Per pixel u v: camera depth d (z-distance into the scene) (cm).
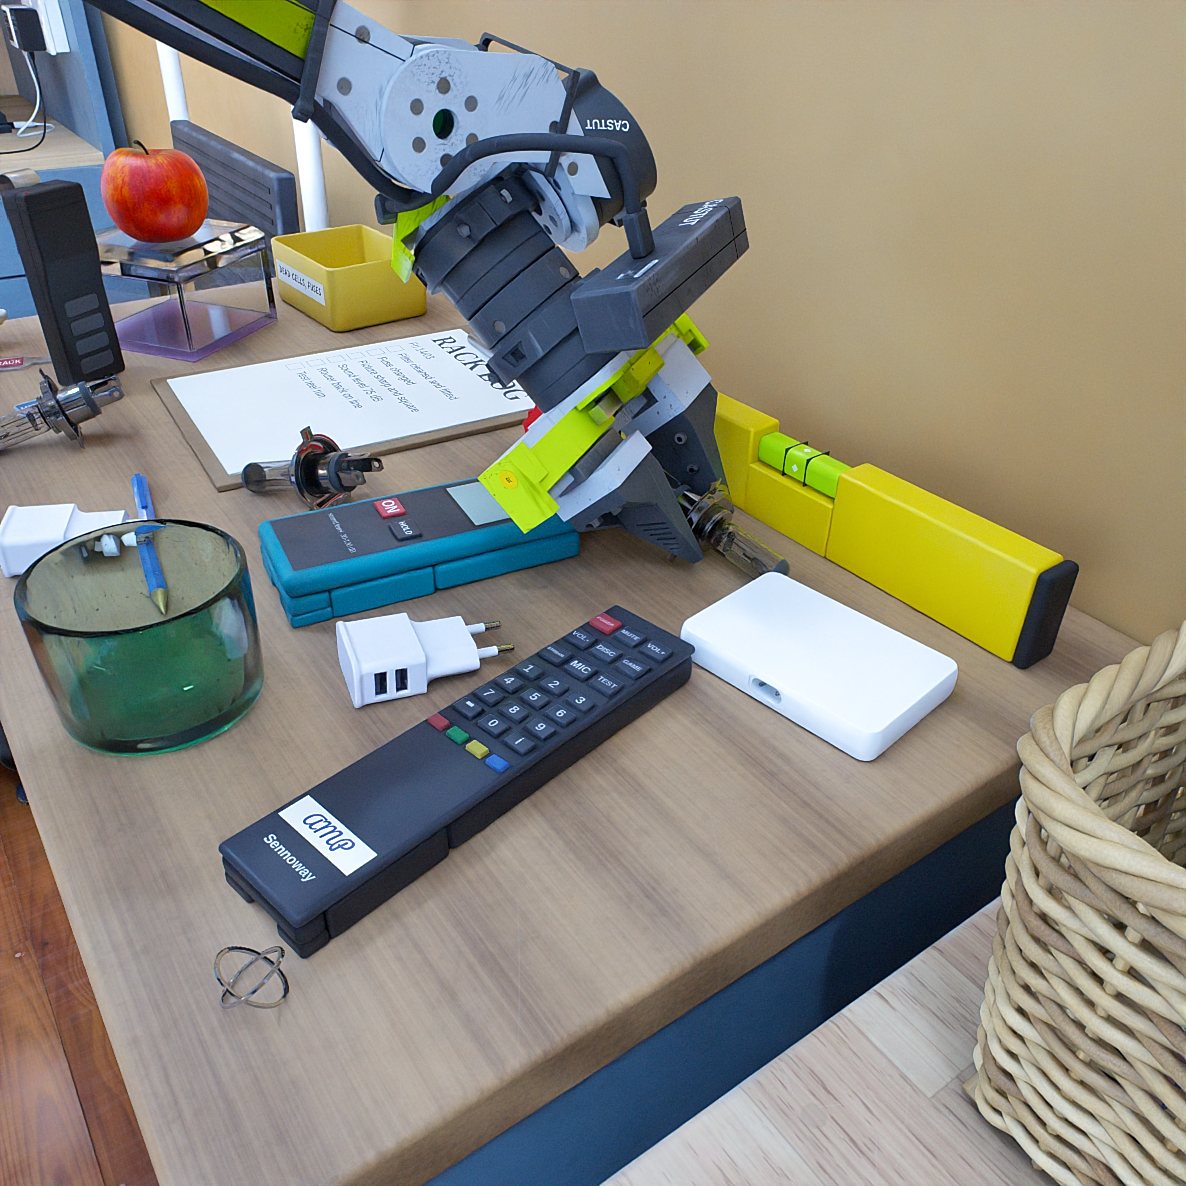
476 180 43.4
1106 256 44.2
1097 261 44.6
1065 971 23.0
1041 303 47.3
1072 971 22.8
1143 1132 23.0
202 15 35.1
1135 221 42.8
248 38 36.2
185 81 139.6
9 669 44.5
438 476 60.4
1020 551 44.9
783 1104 29.0
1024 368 49.1
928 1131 28.5
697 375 53.4
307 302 81.8
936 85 48.3
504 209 45.2
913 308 53.2
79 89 167.1
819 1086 29.5
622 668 42.0
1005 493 52.1
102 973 32.1
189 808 37.9
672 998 33.3
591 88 47.4
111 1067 118.9
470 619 48.4
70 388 61.4
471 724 39.2
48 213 63.9
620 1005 31.7
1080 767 25.5
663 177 66.0
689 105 62.1
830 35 52.3
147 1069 29.5
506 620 48.4
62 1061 119.4
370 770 37.0
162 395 68.3
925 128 49.5
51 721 41.8
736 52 57.7
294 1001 31.4
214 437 62.9
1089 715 23.7
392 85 39.6
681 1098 40.1
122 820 37.4
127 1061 29.7
